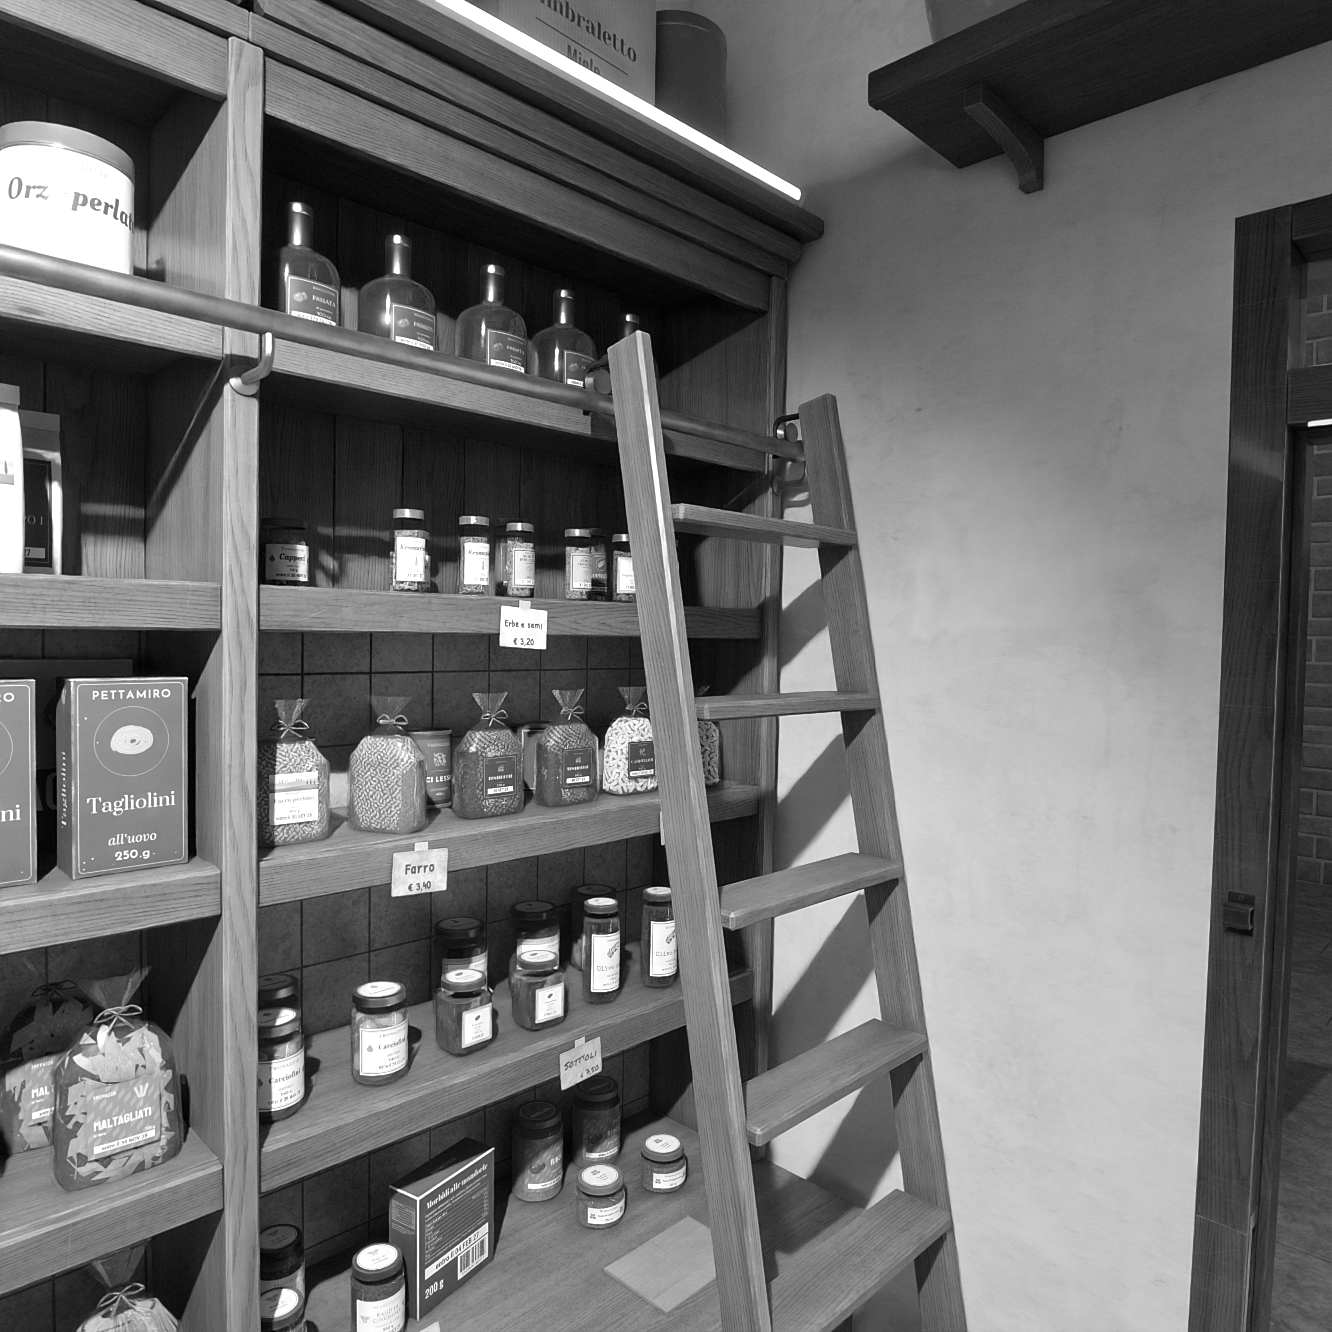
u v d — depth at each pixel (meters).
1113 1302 1.283
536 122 1.193
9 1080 0.997
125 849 0.964
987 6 1.185
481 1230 1.338
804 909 1.650
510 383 1.119
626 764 1.485
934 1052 1.475
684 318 1.727
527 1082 1.285
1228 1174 1.183
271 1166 1.035
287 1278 1.212
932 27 1.264
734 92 1.740
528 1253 1.380
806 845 1.646
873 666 1.412
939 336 1.455
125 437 1.135
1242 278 1.161
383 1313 1.175
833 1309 1.117
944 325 1.448
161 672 1.120
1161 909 1.238
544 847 1.291
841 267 1.580
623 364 1.179
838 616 1.435
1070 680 1.320
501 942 1.559
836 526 1.436
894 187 1.506
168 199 1.090
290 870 1.040
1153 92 1.207
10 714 0.895
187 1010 1.073
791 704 1.234
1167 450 1.226
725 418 1.660
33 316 0.848
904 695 1.506
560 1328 1.229
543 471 1.583
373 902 1.392
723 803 1.551
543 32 1.289
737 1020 1.656
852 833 1.578
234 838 0.984
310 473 1.300
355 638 1.357
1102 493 1.286
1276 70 1.130
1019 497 1.369
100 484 1.118
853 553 1.422
